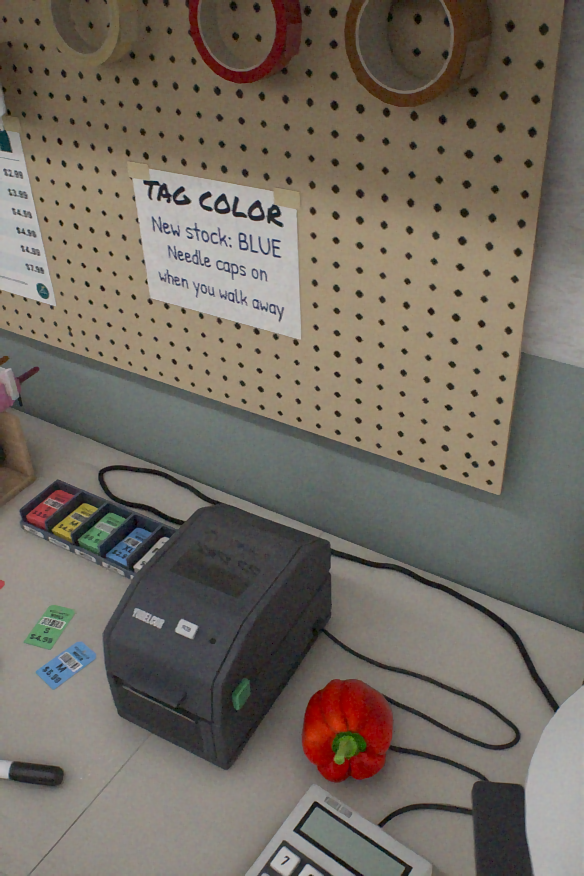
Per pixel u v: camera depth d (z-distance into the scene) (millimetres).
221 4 739
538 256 729
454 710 843
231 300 924
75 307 1081
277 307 893
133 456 1207
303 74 732
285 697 865
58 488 1127
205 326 968
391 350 841
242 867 722
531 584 936
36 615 969
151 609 785
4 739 835
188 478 1162
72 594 994
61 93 899
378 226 773
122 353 1078
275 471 1073
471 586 989
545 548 897
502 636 917
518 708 841
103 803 776
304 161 779
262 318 913
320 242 819
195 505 1115
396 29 666
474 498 915
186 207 888
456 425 846
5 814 769
